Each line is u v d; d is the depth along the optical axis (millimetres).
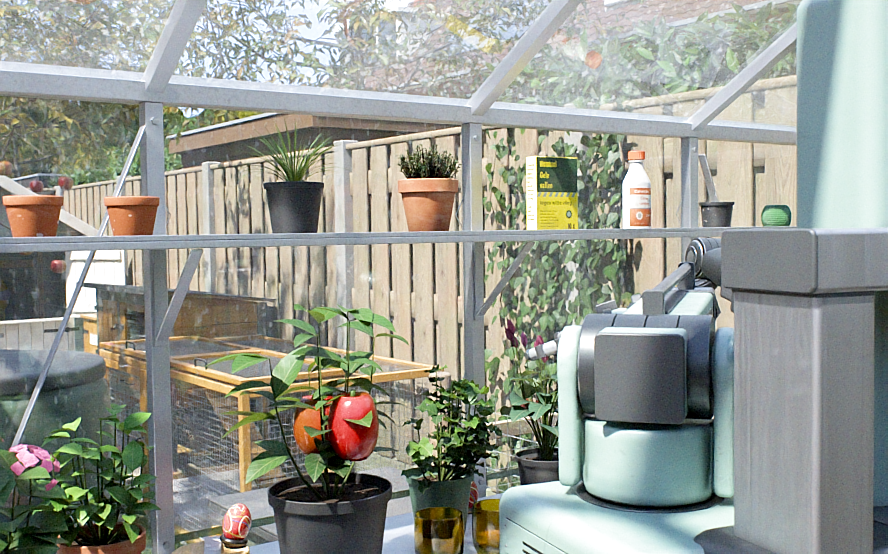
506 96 7251
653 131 2287
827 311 755
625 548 854
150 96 1603
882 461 928
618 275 3670
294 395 5925
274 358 4718
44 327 8197
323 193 5567
